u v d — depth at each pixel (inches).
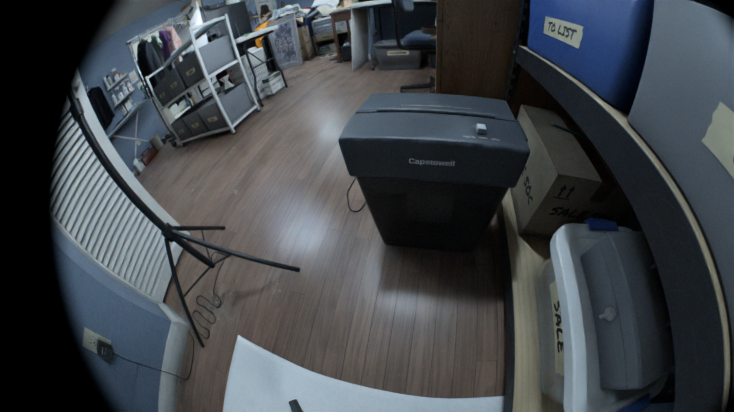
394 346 18.34
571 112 9.80
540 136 17.33
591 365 7.73
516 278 18.57
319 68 88.75
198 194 33.22
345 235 26.64
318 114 49.97
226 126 47.72
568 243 12.92
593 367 7.61
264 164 37.52
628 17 3.53
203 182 35.84
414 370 16.79
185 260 22.69
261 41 86.74
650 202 4.58
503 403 13.92
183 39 51.20
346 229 27.22
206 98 51.41
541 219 18.69
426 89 57.21
